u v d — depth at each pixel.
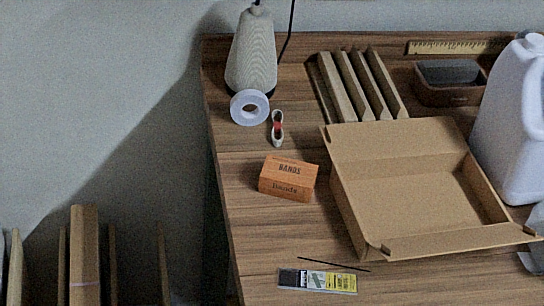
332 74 1.512
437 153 1.339
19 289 1.719
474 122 1.502
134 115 1.667
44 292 2.005
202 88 1.548
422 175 1.361
